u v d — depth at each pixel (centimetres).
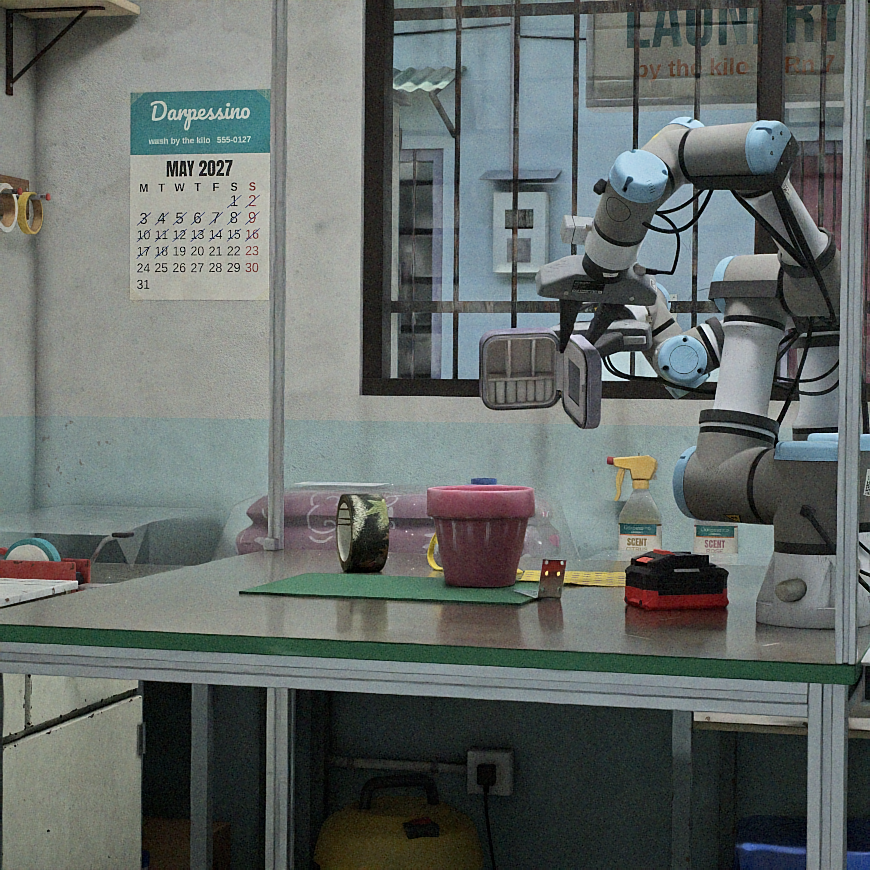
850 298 198.8
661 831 392.1
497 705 399.7
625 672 205.6
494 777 394.1
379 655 212.8
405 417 403.0
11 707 290.2
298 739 410.3
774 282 239.1
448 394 402.7
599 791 395.0
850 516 199.0
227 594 256.4
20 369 416.3
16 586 305.5
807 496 229.2
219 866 400.4
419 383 404.2
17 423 415.4
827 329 275.0
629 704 206.5
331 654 214.2
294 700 321.6
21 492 417.7
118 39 416.4
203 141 412.1
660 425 390.2
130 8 407.7
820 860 201.7
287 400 409.1
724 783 382.3
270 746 319.8
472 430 399.6
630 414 391.6
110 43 416.8
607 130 847.0
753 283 241.1
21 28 414.5
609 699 207.1
